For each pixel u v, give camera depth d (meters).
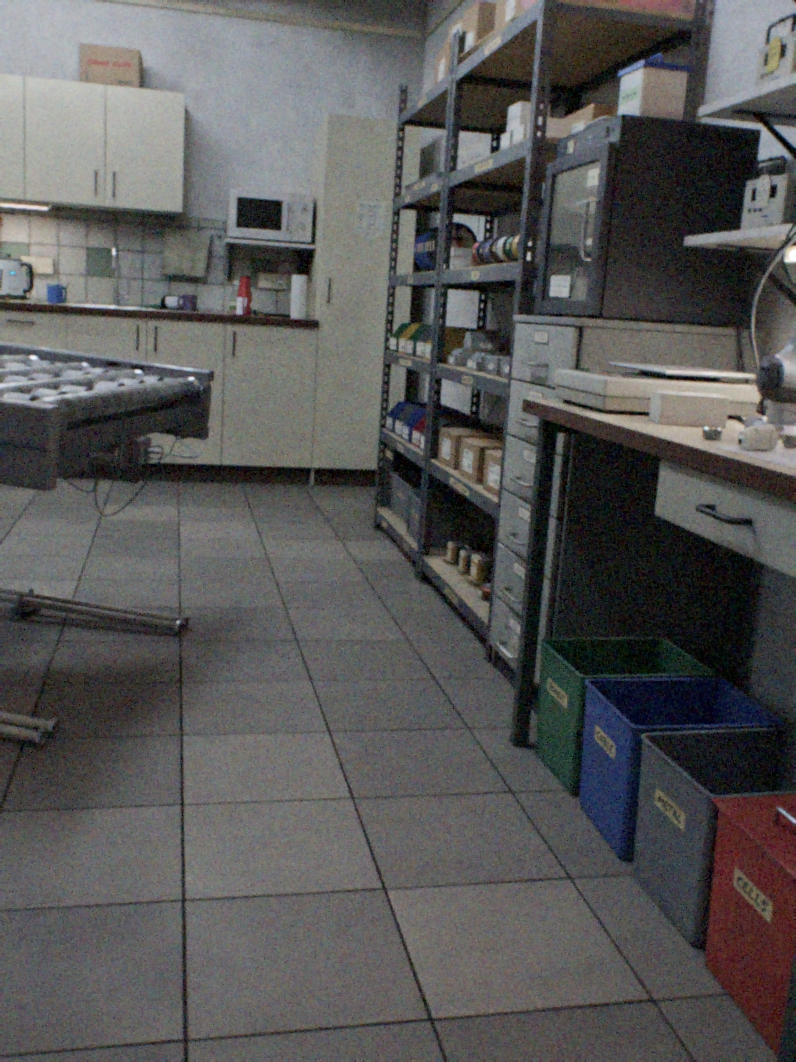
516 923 1.698
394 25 5.863
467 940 1.643
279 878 1.786
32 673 2.666
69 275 5.780
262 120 5.826
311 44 5.794
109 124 5.368
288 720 2.471
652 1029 1.461
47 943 1.567
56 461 2.101
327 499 5.361
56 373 2.766
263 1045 1.380
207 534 4.383
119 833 1.901
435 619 3.369
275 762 2.239
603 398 1.985
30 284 5.444
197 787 2.101
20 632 2.977
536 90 2.663
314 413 5.636
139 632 3.046
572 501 2.406
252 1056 1.358
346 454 5.720
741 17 2.582
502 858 1.901
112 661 2.791
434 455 3.745
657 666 2.402
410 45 5.904
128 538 4.217
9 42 5.483
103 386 2.574
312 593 3.581
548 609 2.470
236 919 1.660
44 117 5.299
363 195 5.446
